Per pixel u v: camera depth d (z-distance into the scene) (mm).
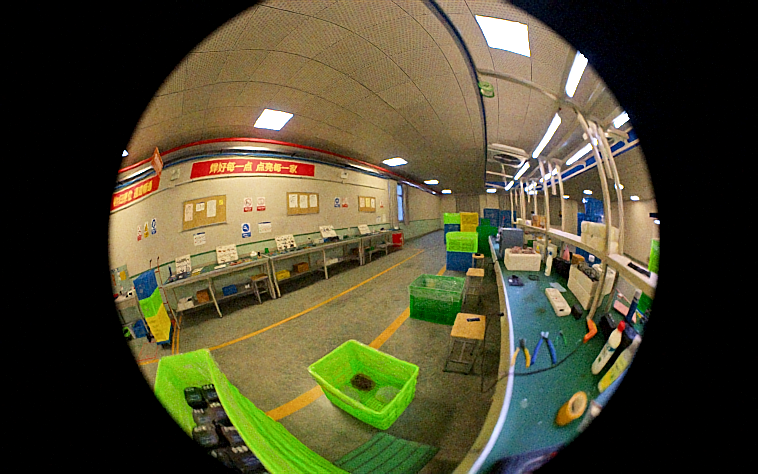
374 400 786
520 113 1389
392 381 903
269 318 1790
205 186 1474
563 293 565
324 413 612
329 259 4186
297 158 3140
